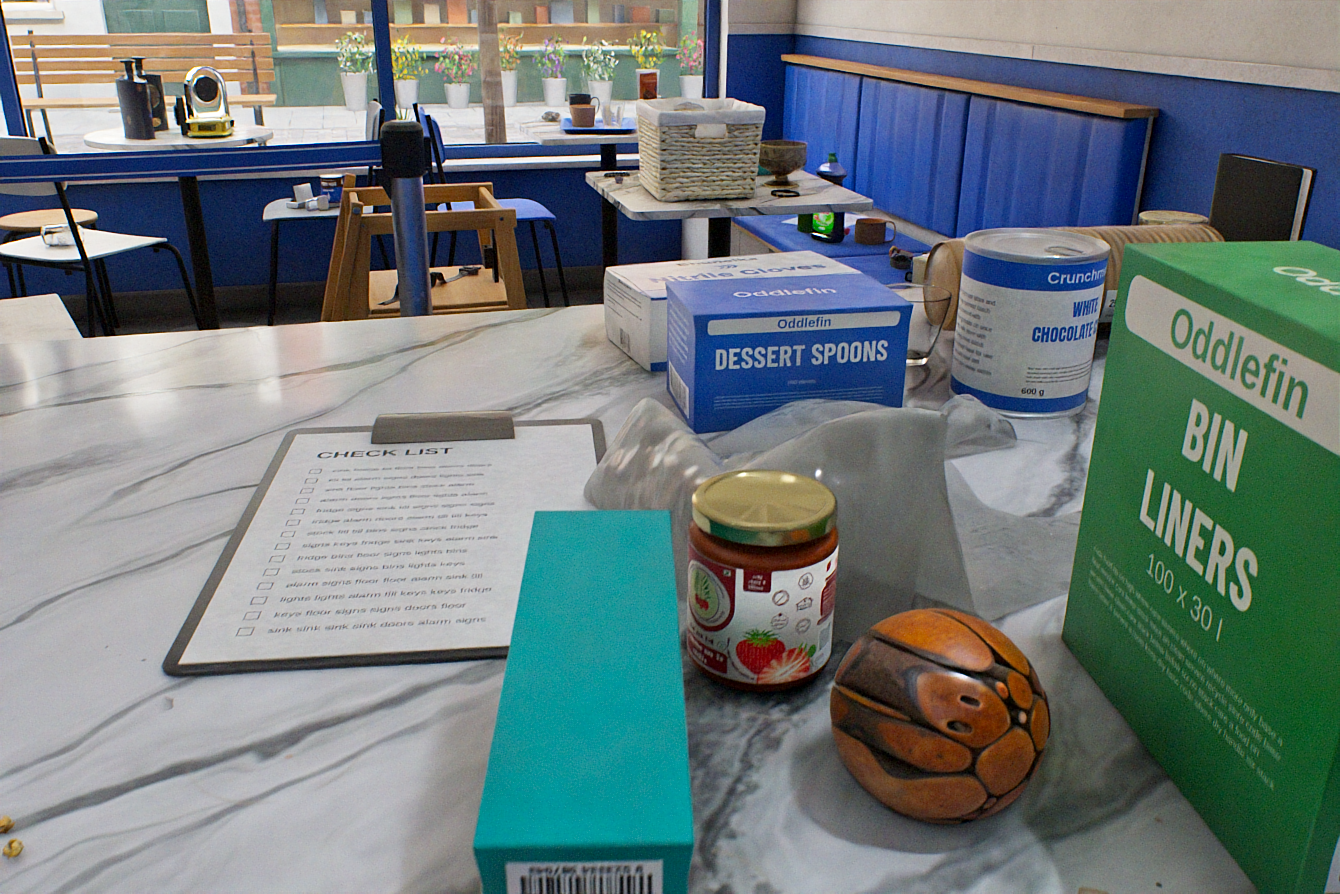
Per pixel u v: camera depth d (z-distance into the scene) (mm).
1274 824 398
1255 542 402
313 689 524
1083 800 456
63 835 434
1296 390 379
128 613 587
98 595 604
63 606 593
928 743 416
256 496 714
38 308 1659
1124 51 2765
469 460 766
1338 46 2174
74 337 1525
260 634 560
